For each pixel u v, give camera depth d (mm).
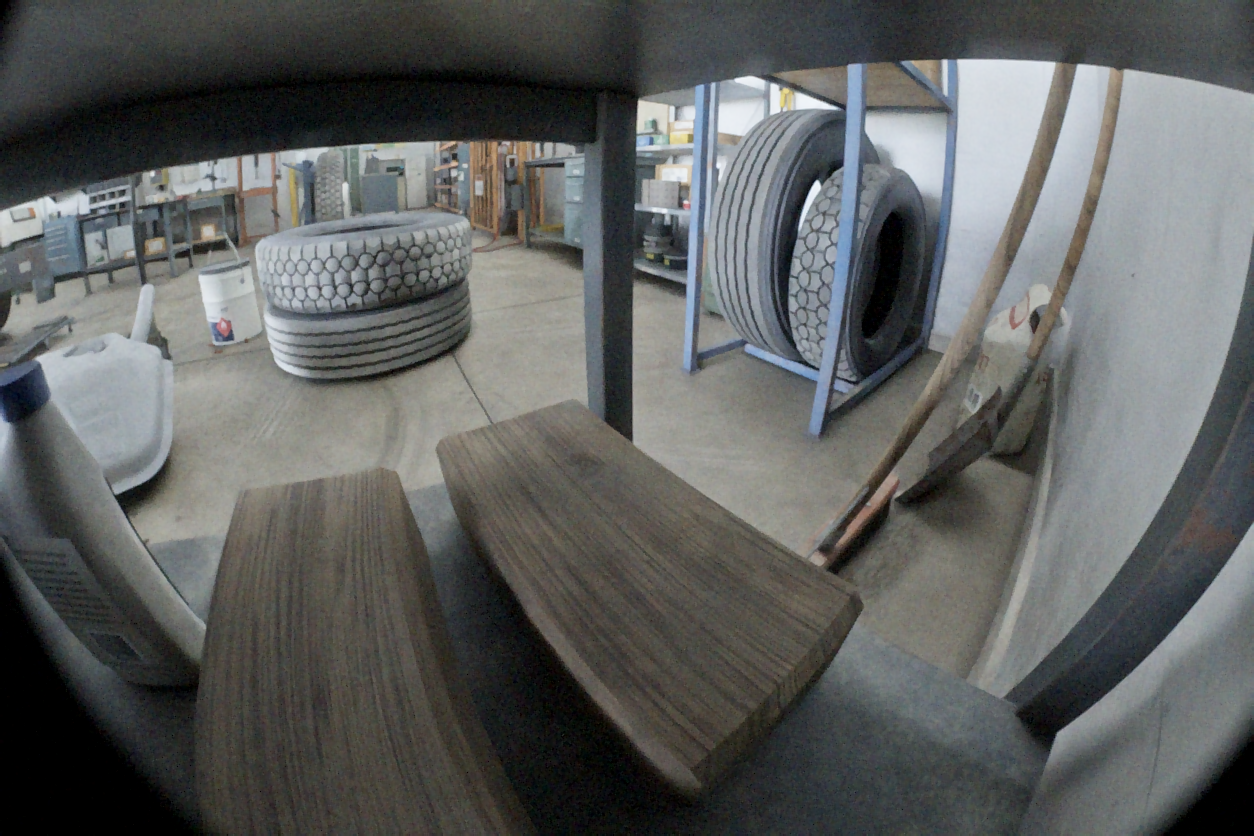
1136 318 415
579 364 1635
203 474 613
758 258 1319
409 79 261
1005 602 491
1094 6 79
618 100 372
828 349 1124
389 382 1328
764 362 1725
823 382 1148
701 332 2048
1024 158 1407
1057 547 422
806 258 1296
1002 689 277
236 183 4242
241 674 66
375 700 90
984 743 108
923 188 1822
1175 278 274
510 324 2022
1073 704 90
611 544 209
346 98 232
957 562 664
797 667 134
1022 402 951
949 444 976
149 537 345
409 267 1346
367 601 137
